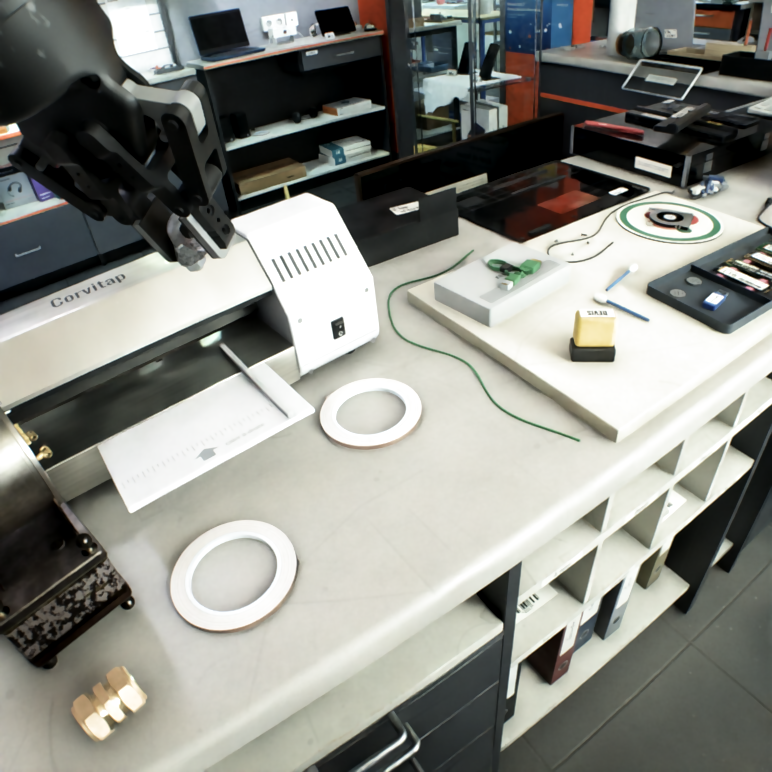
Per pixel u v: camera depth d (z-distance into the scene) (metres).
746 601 1.335
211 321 0.586
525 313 0.719
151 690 0.405
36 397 0.504
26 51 0.211
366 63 3.741
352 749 0.609
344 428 0.612
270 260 0.611
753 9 3.476
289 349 0.633
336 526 0.513
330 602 0.454
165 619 0.451
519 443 0.572
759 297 0.692
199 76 3.158
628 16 2.090
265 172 3.658
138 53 3.063
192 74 2.947
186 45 3.206
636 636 1.303
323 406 0.633
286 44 3.332
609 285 0.756
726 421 0.839
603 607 1.148
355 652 0.425
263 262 0.607
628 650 1.279
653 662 1.250
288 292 0.613
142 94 0.247
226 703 0.395
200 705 0.395
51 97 0.226
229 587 0.471
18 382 0.492
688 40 2.140
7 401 0.485
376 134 4.020
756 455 0.992
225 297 0.583
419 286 0.793
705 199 1.004
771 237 0.830
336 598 0.456
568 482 0.528
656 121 1.174
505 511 0.509
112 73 0.238
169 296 0.561
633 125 1.184
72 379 0.513
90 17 0.226
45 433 0.556
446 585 0.459
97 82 0.236
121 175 0.278
